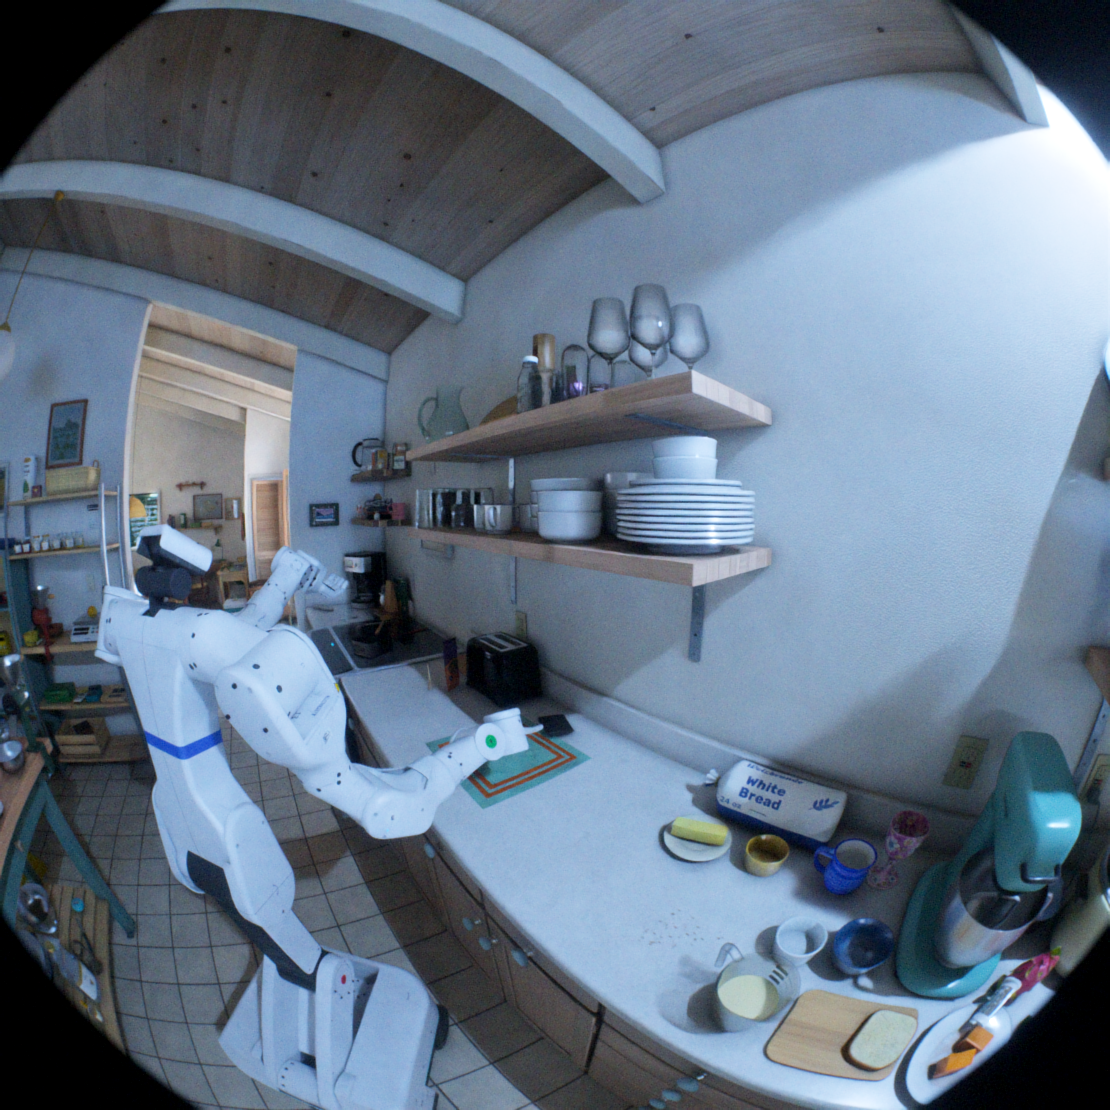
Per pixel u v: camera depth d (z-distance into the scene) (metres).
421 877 1.132
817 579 0.745
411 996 0.584
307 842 1.461
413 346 2.357
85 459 1.399
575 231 1.191
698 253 0.863
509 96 0.624
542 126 0.855
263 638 0.454
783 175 0.628
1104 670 0.190
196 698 0.420
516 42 0.515
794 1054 0.163
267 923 0.369
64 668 1.275
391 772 0.652
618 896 0.573
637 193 0.922
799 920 0.408
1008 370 0.380
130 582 1.719
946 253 0.410
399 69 0.593
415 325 2.292
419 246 1.544
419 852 1.020
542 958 0.512
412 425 2.368
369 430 2.765
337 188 1.131
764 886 0.538
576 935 0.485
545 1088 0.429
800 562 0.773
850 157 0.483
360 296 1.996
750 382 0.822
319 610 2.513
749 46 0.396
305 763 0.404
